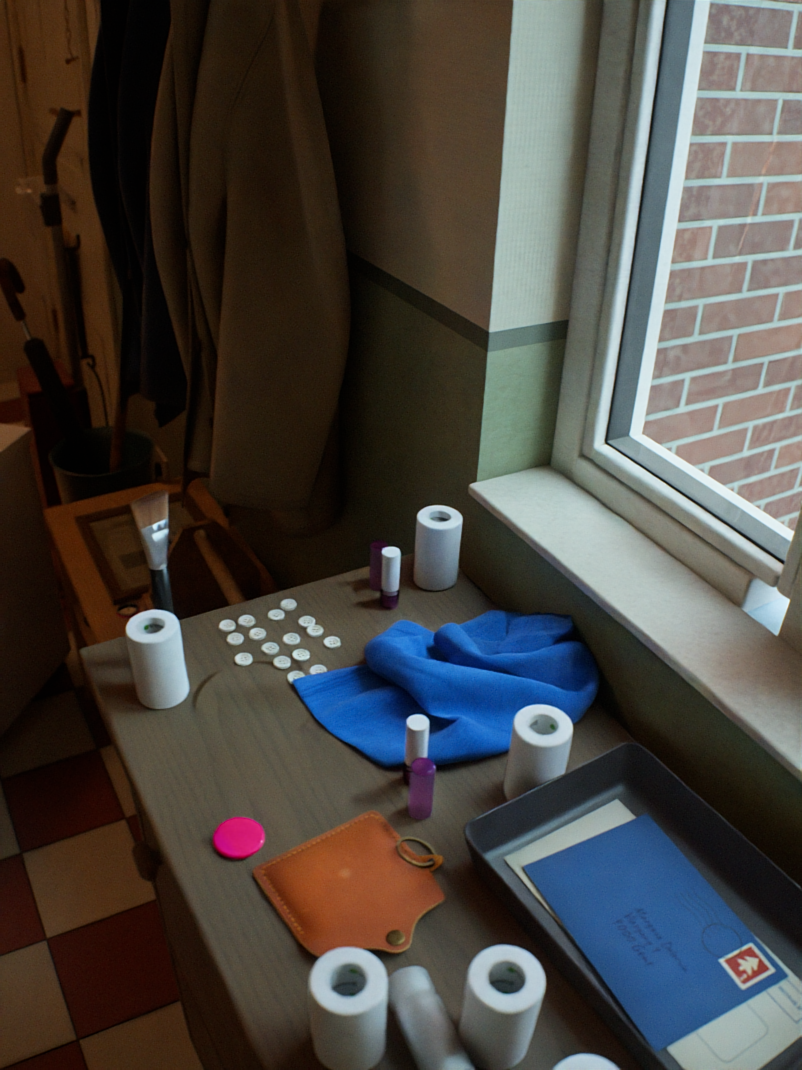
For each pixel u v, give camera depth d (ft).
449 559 3.037
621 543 2.817
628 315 2.781
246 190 3.249
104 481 6.031
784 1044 1.781
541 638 2.684
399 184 3.056
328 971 1.683
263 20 2.976
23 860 5.304
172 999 4.608
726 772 2.348
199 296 3.560
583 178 2.692
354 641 2.876
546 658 2.601
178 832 2.245
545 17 2.360
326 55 3.263
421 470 3.442
